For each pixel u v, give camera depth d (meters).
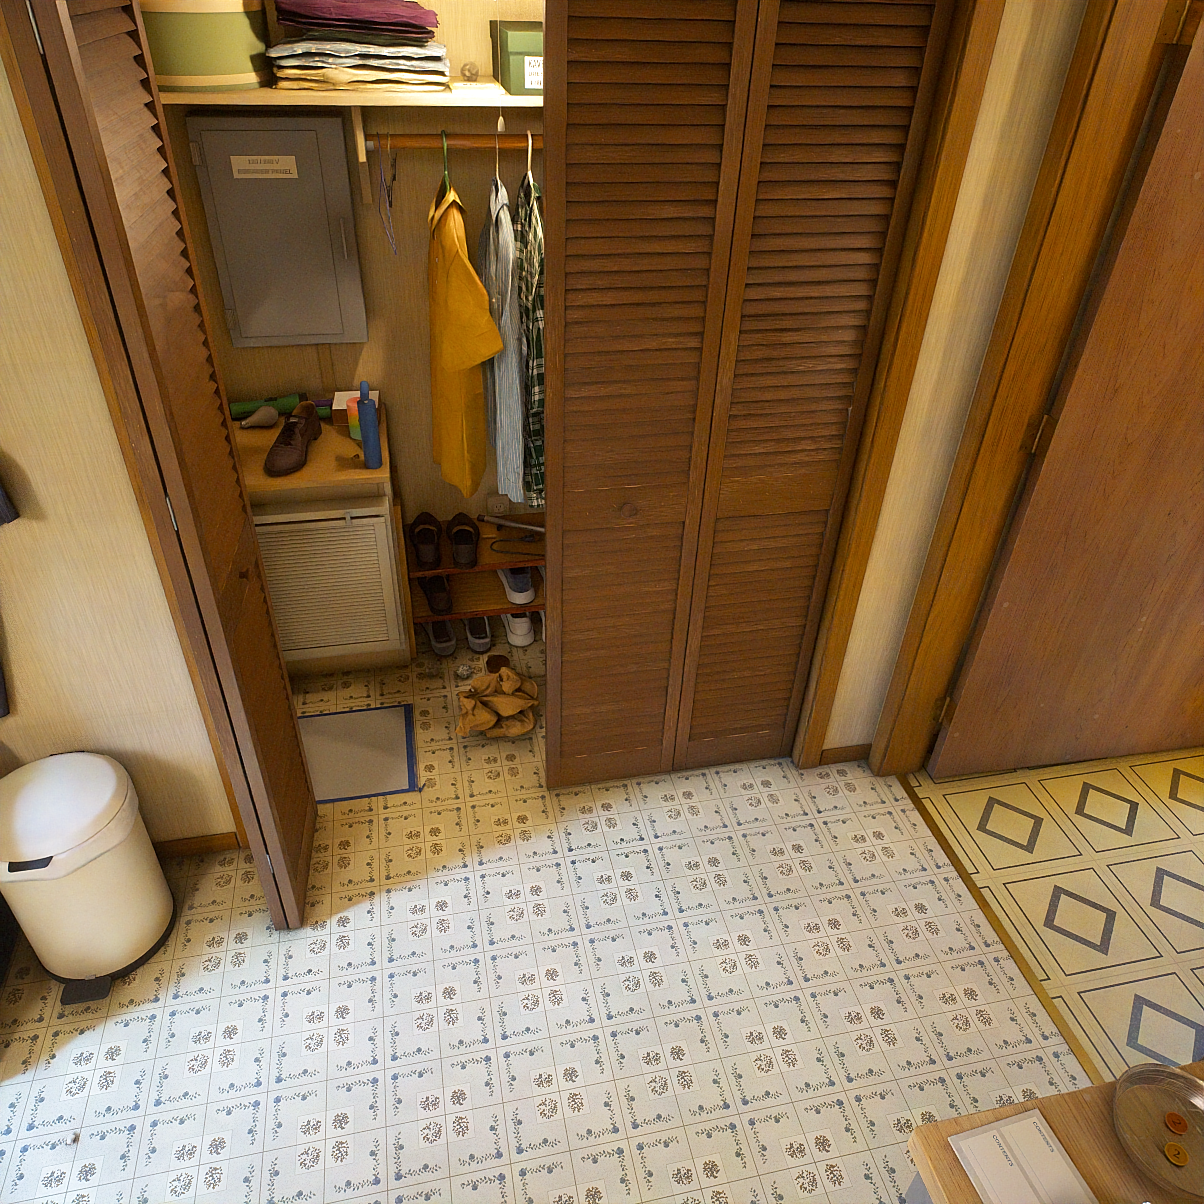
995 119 1.642
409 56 2.034
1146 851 2.386
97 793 1.843
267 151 2.206
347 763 2.542
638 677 2.309
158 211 1.400
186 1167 1.699
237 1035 1.905
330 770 2.519
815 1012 1.991
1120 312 1.793
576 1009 1.978
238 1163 1.708
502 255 2.108
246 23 1.908
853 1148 1.766
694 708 2.429
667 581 2.156
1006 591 2.183
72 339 1.525
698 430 1.924
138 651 1.904
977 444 1.965
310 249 2.355
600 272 1.700
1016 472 2.028
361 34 1.976
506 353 2.182
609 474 1.944
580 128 1.549
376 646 2.741
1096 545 2.148
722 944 2.119
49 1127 1.747
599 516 1.998
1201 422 1.990
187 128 2.147
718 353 1.832
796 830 2.403
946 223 1.724
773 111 1.598
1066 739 2.563
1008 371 1.867
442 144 2.077
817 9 1.519
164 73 1.865
